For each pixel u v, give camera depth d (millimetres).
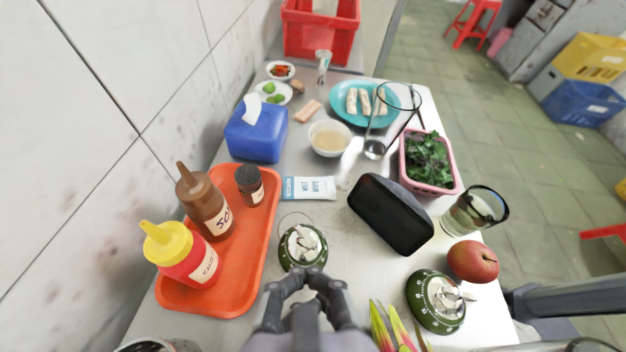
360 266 356
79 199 229
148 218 335
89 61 220
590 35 1714
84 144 226
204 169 487
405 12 3074
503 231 1163
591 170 1495
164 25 310
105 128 246
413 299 315
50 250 210
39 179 193
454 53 2414
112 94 249
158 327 289
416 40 2537
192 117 412
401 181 442
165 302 284
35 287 202
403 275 353
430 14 3111
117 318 303
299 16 691
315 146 448
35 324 206
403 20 2879
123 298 309
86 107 223
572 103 1673
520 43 2031
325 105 598
